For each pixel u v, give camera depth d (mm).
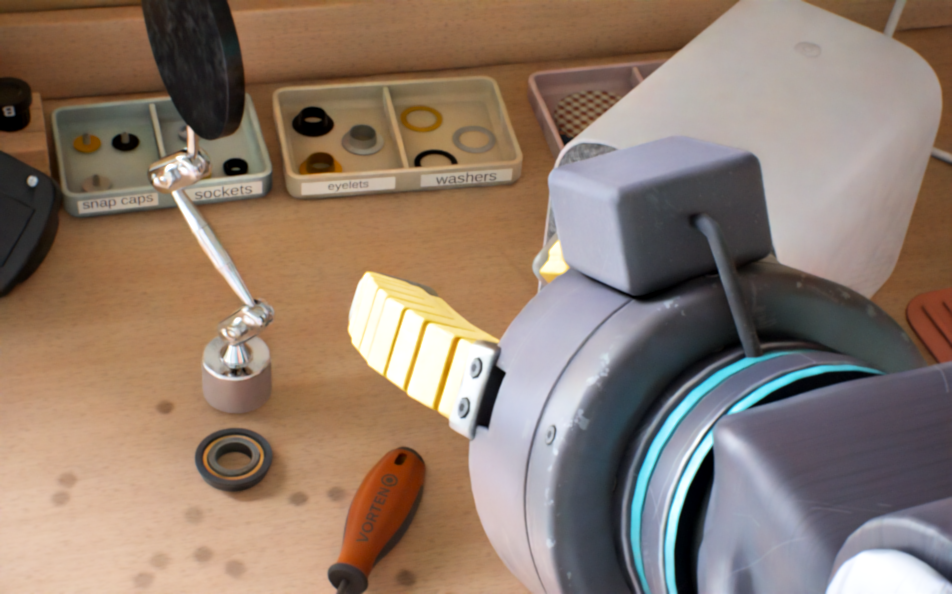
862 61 791
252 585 747
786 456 284
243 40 988
